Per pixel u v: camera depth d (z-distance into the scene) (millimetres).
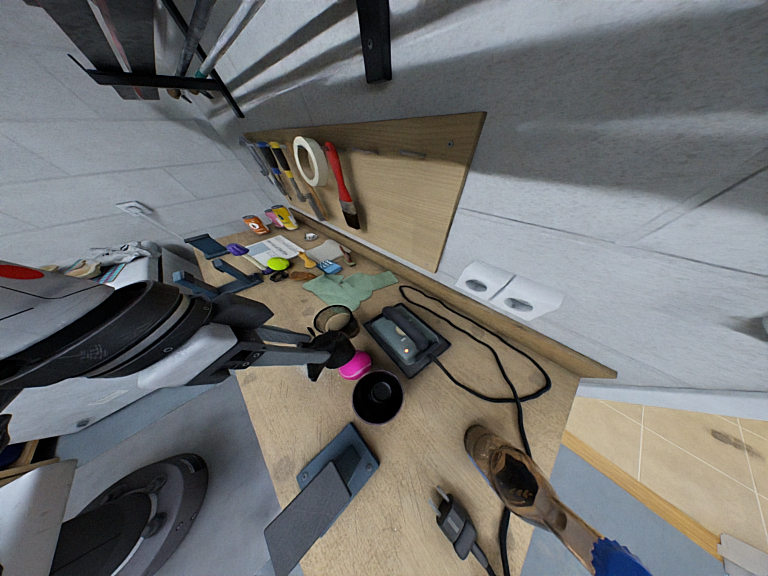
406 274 521
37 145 630
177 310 95
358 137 282
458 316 439
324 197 539
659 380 245
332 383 333
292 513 168
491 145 185
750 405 186
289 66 288
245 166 999
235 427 349
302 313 466
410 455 256
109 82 383
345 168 363
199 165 908
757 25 84
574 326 276
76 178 717
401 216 352
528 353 363
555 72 129
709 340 179
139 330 79
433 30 154
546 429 272
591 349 286
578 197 168
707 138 110
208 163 924
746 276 136
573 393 307
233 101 504
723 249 135
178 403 955
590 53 116
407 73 189
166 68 691
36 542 177
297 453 262
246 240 803
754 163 106
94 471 310
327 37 217
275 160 537
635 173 137
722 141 108
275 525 163
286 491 235
